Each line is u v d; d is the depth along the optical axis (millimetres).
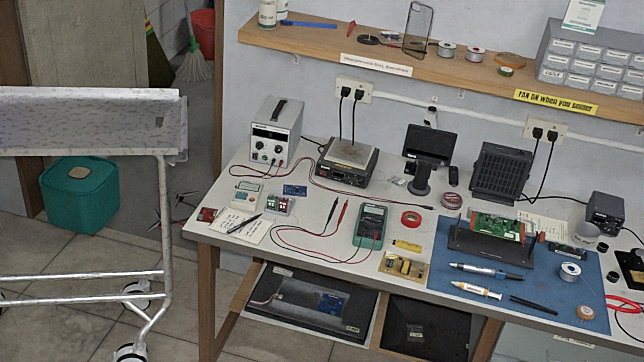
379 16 1880
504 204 1940
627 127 1872
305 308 2253
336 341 2390
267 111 1961
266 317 2249
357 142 2014
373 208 1801
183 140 1734
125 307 2380
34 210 2762
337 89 2016
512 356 1676
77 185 2589
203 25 4048
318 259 1657
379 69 1725
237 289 2556
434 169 1739
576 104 1638
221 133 2256
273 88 2106
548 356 1613
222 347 2185
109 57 2962
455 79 1686
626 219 1951
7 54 2358
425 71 1695
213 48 4176
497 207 1932
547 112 1909
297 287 2360
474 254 1724
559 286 1665
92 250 2651
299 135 2076
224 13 2003
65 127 1737
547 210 1946
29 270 2522
